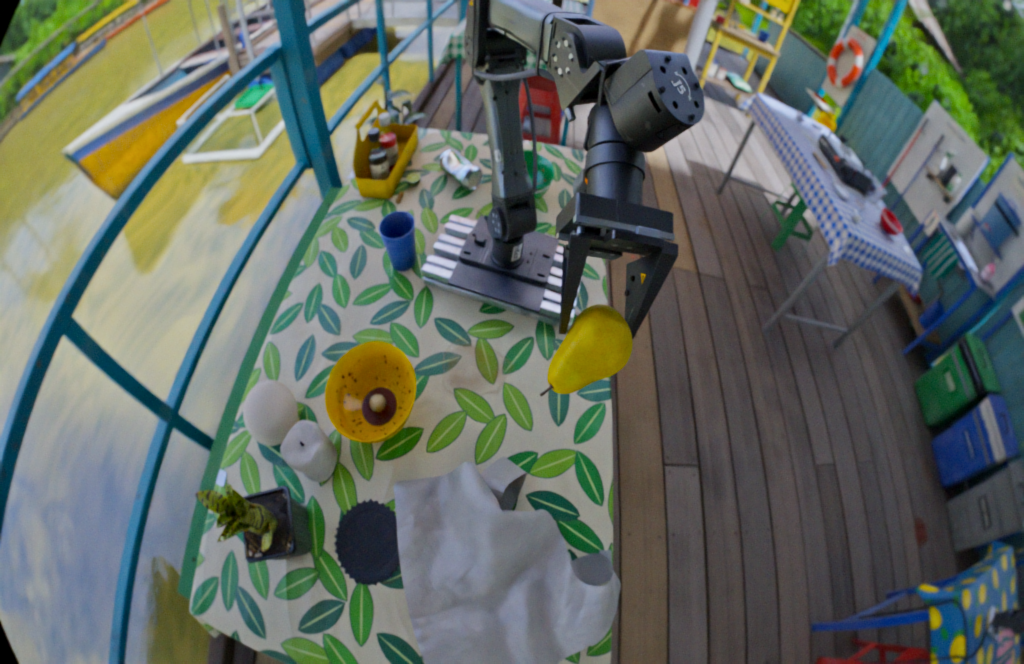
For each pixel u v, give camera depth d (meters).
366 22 3.629
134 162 2.292
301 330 0.629
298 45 0.852
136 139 2.194
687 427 1.467
